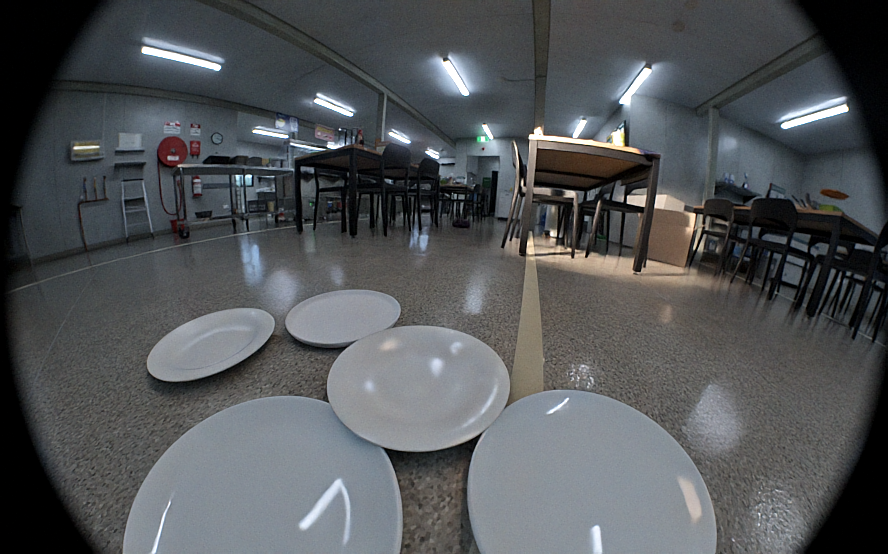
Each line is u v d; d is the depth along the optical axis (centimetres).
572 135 509.5
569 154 128.0
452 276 85.8
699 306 66.9
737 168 203.6
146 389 17.3
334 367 29.8
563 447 21.0
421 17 173.1
